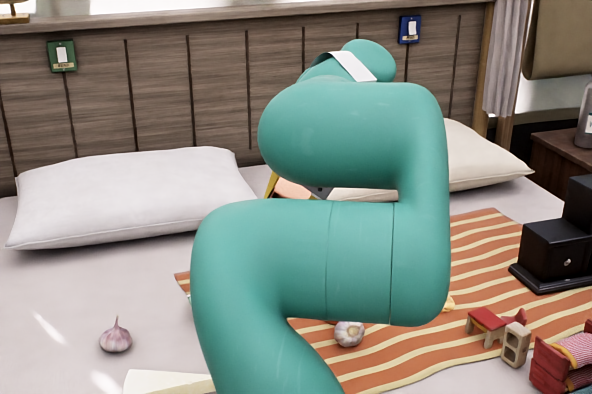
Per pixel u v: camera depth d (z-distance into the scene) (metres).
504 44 2.037
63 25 1.725
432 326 1.322
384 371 1.204
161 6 1.920
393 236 0.436
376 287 0.435
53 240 1.527
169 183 1.632
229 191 1.647
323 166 0.511
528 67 2.323
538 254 1.420
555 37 2.240
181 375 1.156
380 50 0.832
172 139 1.982
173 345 1.279
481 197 1.844
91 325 1.337
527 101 2.426
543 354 1.132
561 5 2.203
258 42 1.934
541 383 1.150
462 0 2.021
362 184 0.523
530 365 1.167
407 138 0.488
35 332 1.320
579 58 2.297
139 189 1.613
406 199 0.464
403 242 0.433
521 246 1.473
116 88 1.872
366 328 1.318
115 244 1.627
